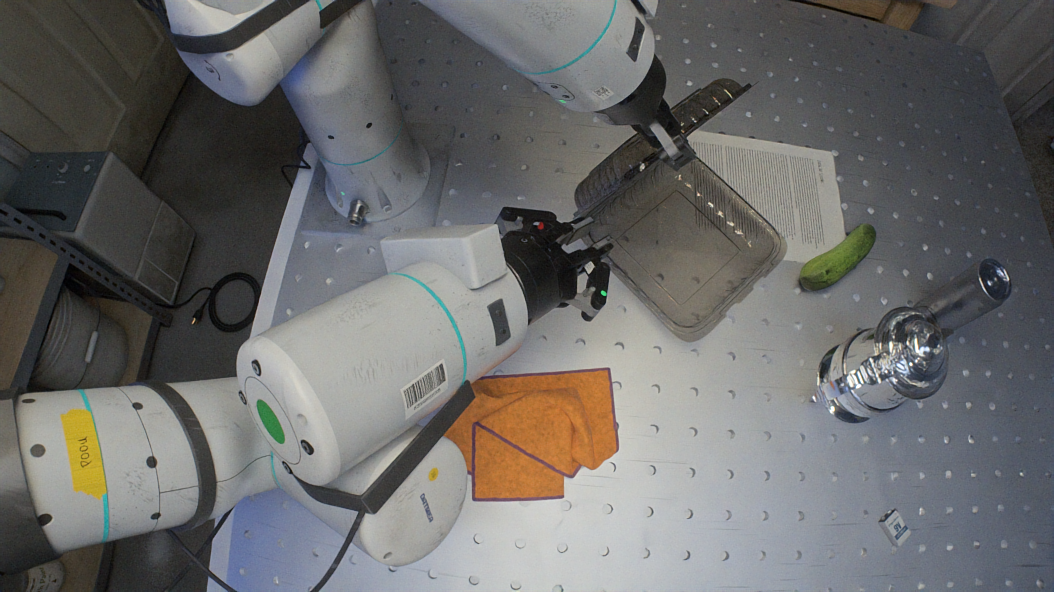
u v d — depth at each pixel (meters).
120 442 0.283
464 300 0.379
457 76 0.905
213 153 1.826
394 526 0.348
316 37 0.479
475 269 0.379
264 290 0.770
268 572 0.625
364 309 0.337
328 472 0.301
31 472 0.235
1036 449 0.668
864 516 0.656
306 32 0.455
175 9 0.371
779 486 0.668
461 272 0.383
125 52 1.562
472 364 0.381
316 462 0.296
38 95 1.251
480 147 0.851
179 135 1.865
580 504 0.665
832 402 0.696
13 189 1.159
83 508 0.256
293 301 0.761
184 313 1.602
